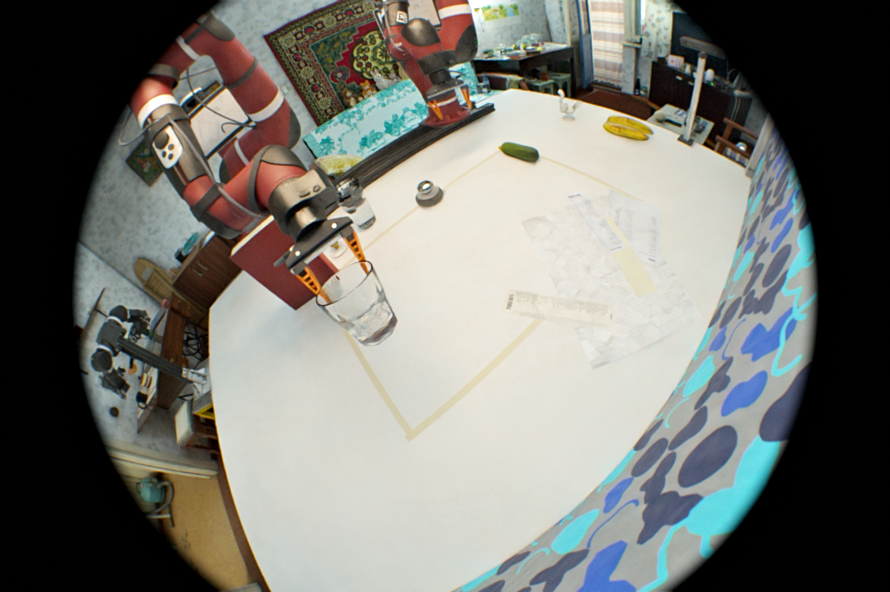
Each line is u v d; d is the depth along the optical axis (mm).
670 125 1211
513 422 397
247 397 578
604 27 2034
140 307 1478
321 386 534
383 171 921
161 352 1119
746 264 282
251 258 511
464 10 504
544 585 146
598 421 353
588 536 183
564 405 386
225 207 323
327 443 459
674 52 1361
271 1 975
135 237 1342
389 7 478
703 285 390
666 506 124
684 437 187
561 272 513
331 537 346
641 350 384
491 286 545
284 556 326
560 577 143
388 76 2076
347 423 473
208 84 1149
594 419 357
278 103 471
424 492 369
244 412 554
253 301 787
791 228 145
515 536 293
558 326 459
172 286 1779
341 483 407
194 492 1270
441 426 427
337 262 733
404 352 523
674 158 590
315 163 2005
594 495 276
